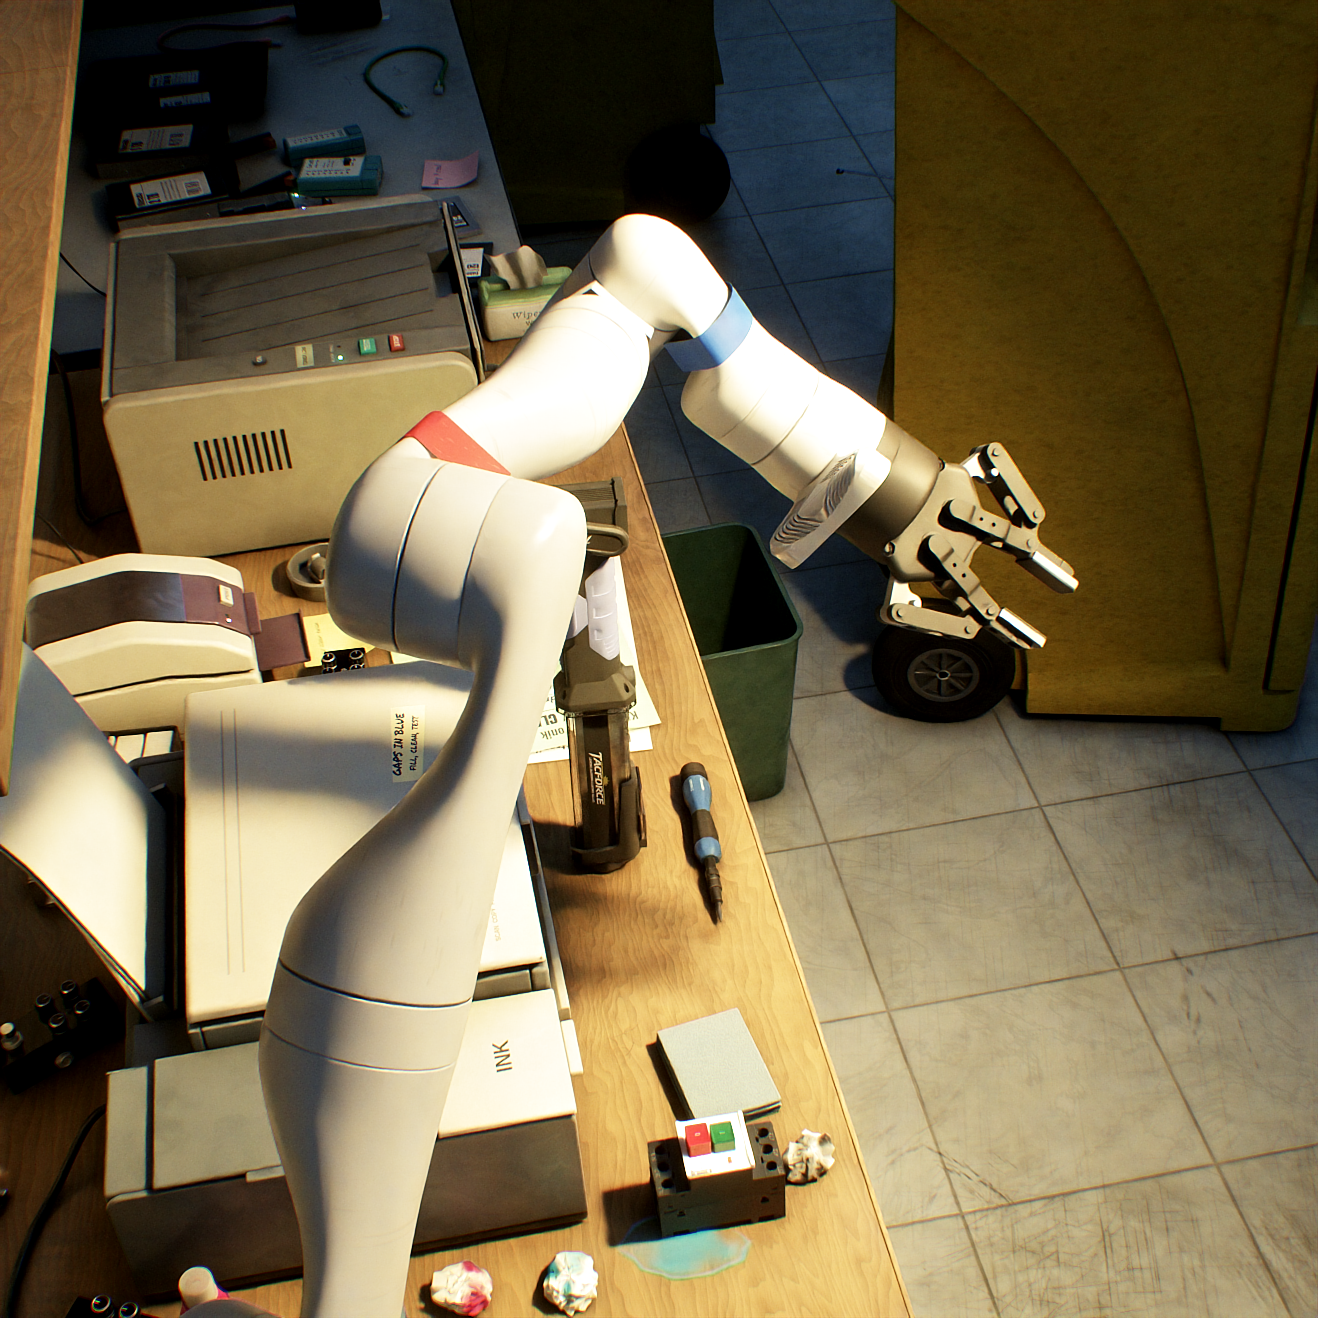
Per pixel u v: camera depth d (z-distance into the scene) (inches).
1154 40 84.28
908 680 108.58
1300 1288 82.68
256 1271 51.05
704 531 106.63
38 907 62.51
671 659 70.21
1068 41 84.75
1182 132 86.84
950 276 93.64
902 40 86.31
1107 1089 91.03
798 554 45.31
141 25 118.65
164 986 54.36
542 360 39.46
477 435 37.67
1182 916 98.90
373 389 72.59
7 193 45.36
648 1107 55.23
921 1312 82.79
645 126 153.46
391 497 33.87
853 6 190.67
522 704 34.21
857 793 106.96
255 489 74.43
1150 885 100.62
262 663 68.55
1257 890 99.96
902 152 89.77
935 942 98.47
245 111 107.25
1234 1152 88.02
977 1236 85.44
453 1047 35.32
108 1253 52.54
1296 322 91.68
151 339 74.57
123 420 71.50
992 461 47.78
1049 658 108.37
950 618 47.40
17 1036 56.51
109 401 71.51
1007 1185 87.34
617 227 43.89
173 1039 52.77
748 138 169.67
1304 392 94.01
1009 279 93.38
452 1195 50.50
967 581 47.33
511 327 87.43
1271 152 86.96
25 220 44.25
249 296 78.89
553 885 62.02
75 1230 53.15
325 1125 34.25
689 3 147.25
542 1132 49.50
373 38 115.15
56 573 68.19
